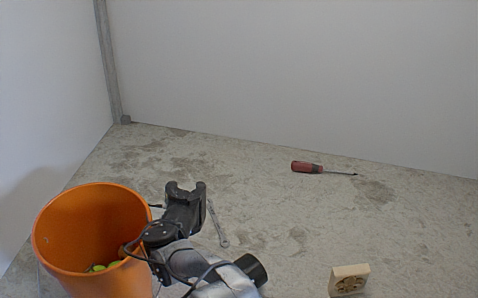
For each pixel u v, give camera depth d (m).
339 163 1.501
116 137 1.609
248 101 1.496
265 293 1.127
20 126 1.148
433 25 1.171
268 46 1.356
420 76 1.277
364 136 1.458
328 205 1.358
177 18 1.375
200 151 1.549
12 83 1.082
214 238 1.265
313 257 1.212
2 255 1.130
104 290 0.892
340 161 1.509
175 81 1.523
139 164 1.499
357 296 1.112
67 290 0.921
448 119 1.333
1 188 1.103
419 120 1.366
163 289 1.134
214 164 1.499
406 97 1.332
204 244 1.248
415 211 1.332
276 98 1.461
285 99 1.455
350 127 1.452
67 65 1.316
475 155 1.379
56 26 1.218
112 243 1.123
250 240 1.259
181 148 1.561
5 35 1.013
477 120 1.303
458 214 1.316
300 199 1.378
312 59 1.344
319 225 1.299
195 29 1.383
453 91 1.272
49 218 0.979
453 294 1.096
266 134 1.558
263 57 1.384
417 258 1.196
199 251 0.639
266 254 1.222
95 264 1.138
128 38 1.464
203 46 1.414
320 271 1.176
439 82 1.269
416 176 1.450
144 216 0.998
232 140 1.594
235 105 1.519
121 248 1.092
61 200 1.001
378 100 1.366
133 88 1.587
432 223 1.292
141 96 1.599
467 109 1.292
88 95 1.468
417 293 1.108
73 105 1.391
